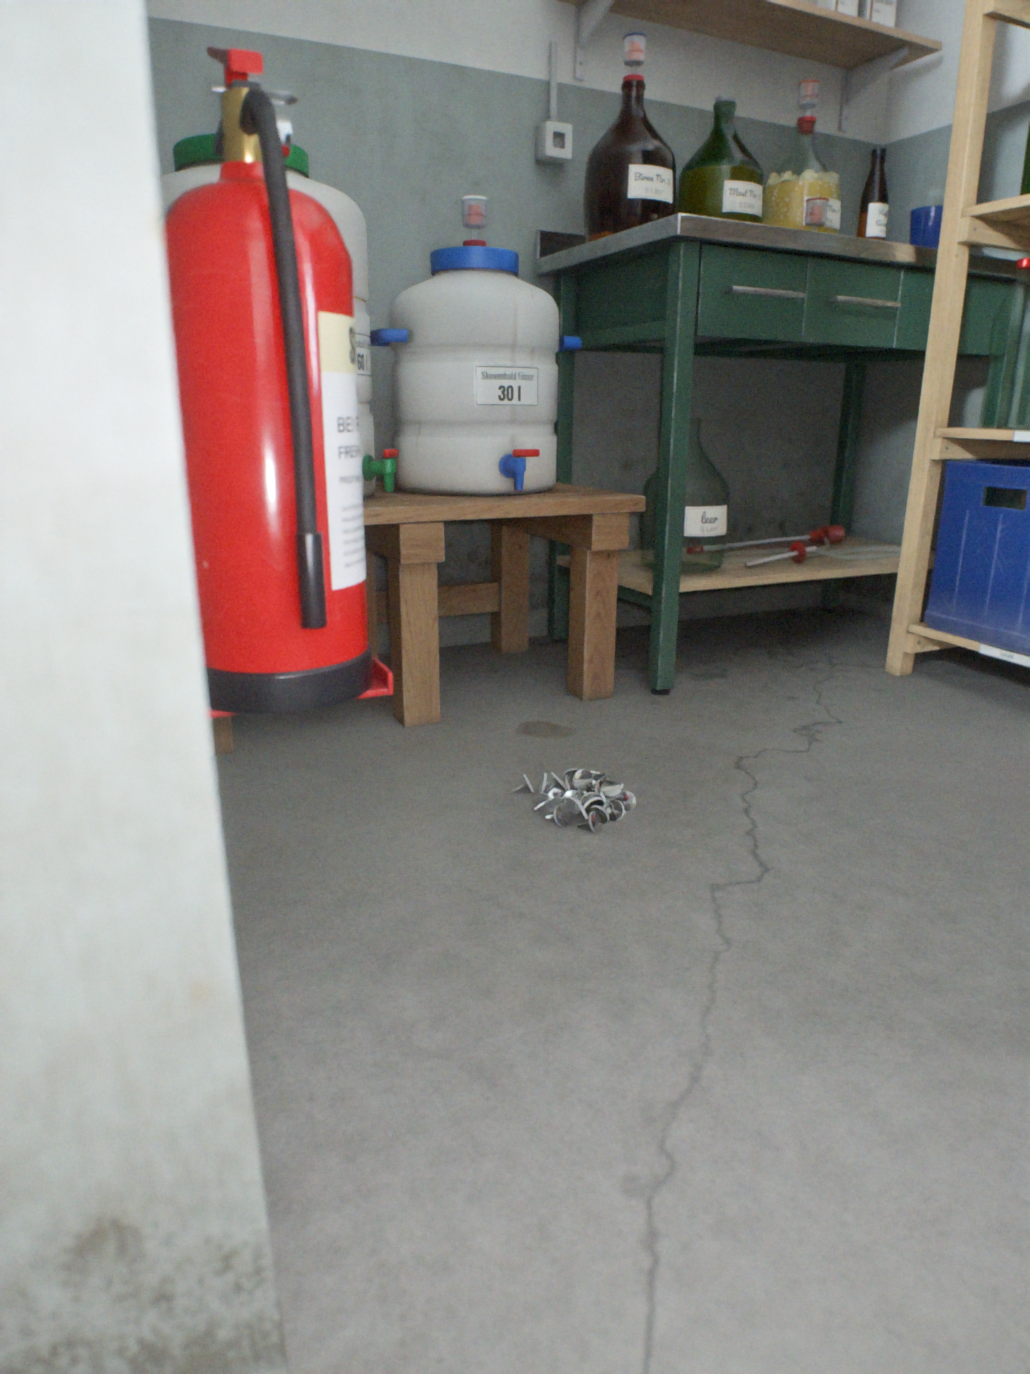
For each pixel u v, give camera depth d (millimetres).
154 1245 392
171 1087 374
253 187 584
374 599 1896
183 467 637
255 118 554
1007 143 1949
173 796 339
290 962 908
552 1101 726
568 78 1870
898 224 2250
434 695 1588
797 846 1158
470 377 1527
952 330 1697
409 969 899
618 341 1739
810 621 2410
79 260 276
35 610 300
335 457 650
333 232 621
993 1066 761
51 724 312
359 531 696
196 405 612
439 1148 677
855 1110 714
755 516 2420
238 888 1049
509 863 1113
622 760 1443
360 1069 760
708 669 1954
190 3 1544
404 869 1097
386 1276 573
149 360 293
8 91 255
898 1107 717
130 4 262
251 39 1602
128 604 312
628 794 1256
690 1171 657
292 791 1318
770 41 1983
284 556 644
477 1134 691
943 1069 758
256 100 555
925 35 2093
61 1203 367
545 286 1982
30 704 307
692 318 1561
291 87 1654
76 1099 356
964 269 1667
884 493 2415
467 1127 698
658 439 2220
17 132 259
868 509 2474
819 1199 631
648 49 1925
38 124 261
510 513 1518
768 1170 657
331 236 616
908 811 1260
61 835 325
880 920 988
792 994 861
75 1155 363
